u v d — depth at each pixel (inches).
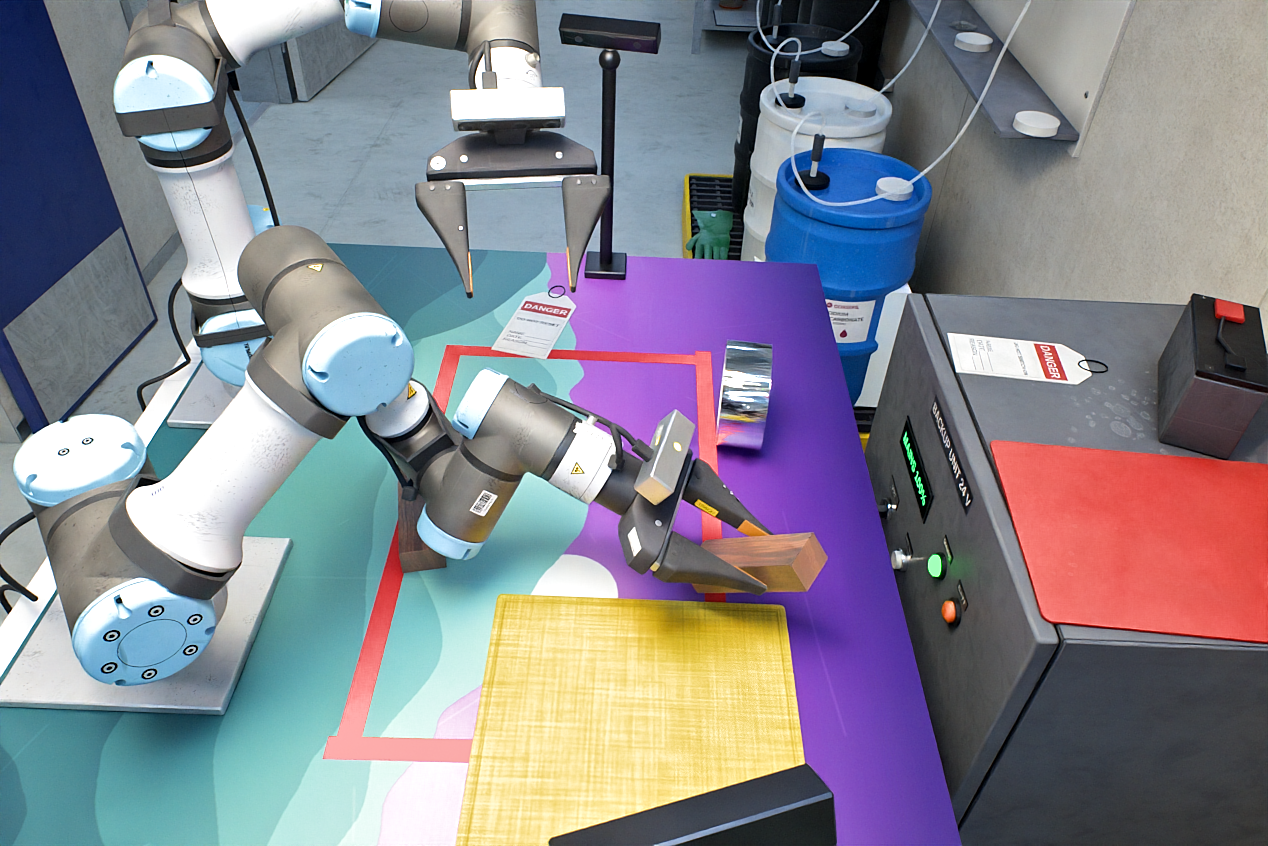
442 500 31.35
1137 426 37.62
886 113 84.26
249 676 32.09
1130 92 57.02
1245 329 36.64
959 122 87.43
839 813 29.11
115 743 30.01
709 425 43.24
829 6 106.46
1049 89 67.32
